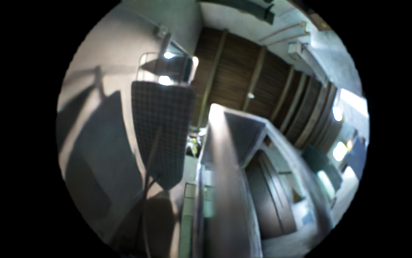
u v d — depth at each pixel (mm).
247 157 575
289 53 817
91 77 107
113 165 317
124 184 400
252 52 1446
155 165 644
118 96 305
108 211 165
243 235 64
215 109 405
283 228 718
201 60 1562
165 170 671
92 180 140
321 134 2592
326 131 2441
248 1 291
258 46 1358
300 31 347
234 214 96
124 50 208
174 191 940
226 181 136
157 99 398
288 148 283
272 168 1686
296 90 1587
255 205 1728
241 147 579
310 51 551
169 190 879
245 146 576
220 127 295
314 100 1857
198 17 735
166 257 229
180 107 424
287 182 1392
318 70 684
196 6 473
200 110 2102
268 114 2159
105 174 241
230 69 1661
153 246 294
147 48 357
